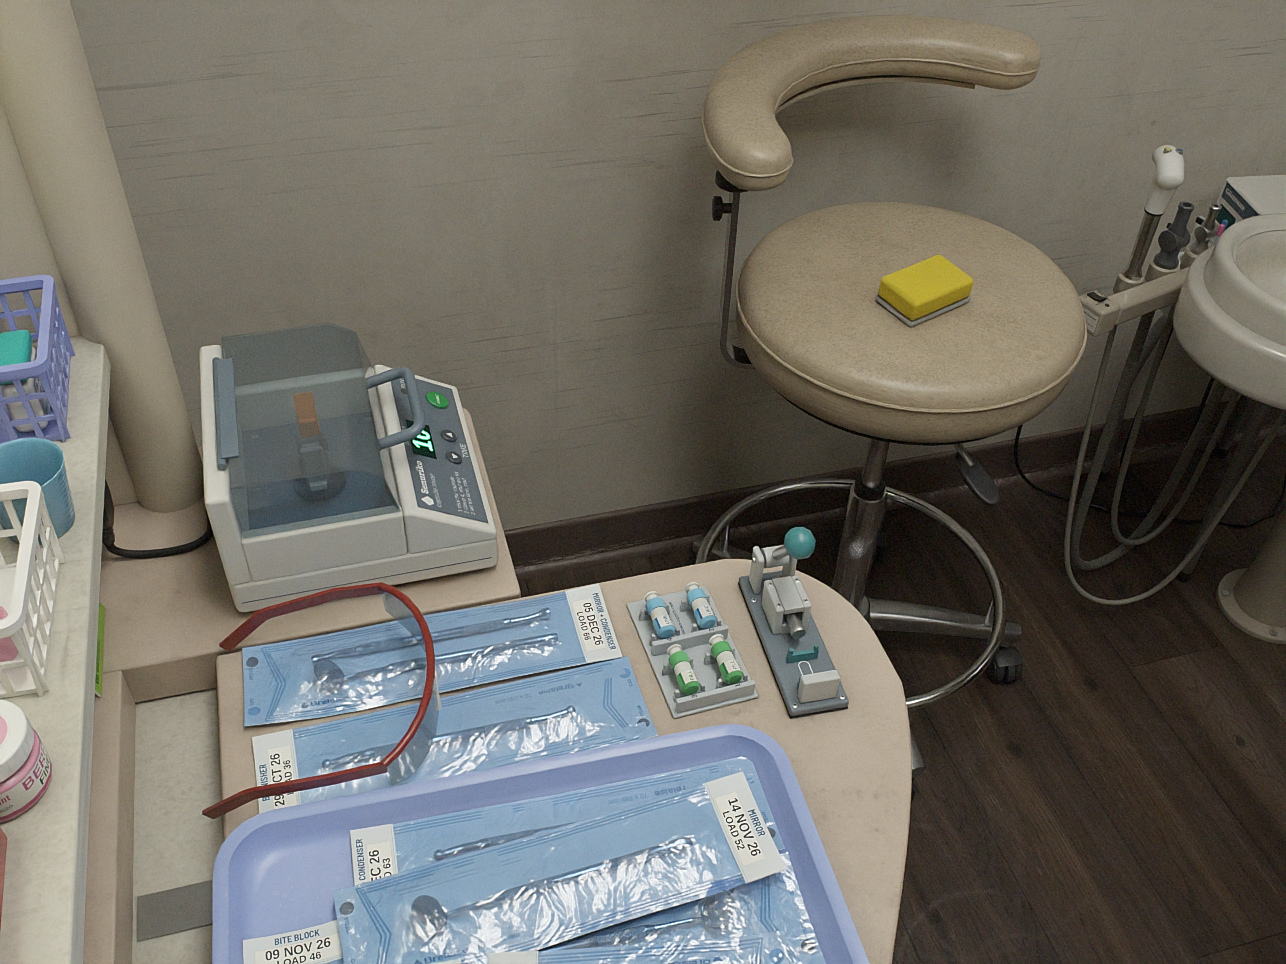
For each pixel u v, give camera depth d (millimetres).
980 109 1731
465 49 1468
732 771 784
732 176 1282
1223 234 1475
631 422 1945
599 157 1615
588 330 1800
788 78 1412
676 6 1505
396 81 1471
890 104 1684
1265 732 1889
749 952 674
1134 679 1959
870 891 734
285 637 866
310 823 740
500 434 1886
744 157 1260
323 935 697
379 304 1672
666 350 1866
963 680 1716
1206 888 1693
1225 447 2344
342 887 724
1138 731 1885
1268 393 1405
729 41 1556
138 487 940
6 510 676
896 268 1495
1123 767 1836
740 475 2096
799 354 1386
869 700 839
